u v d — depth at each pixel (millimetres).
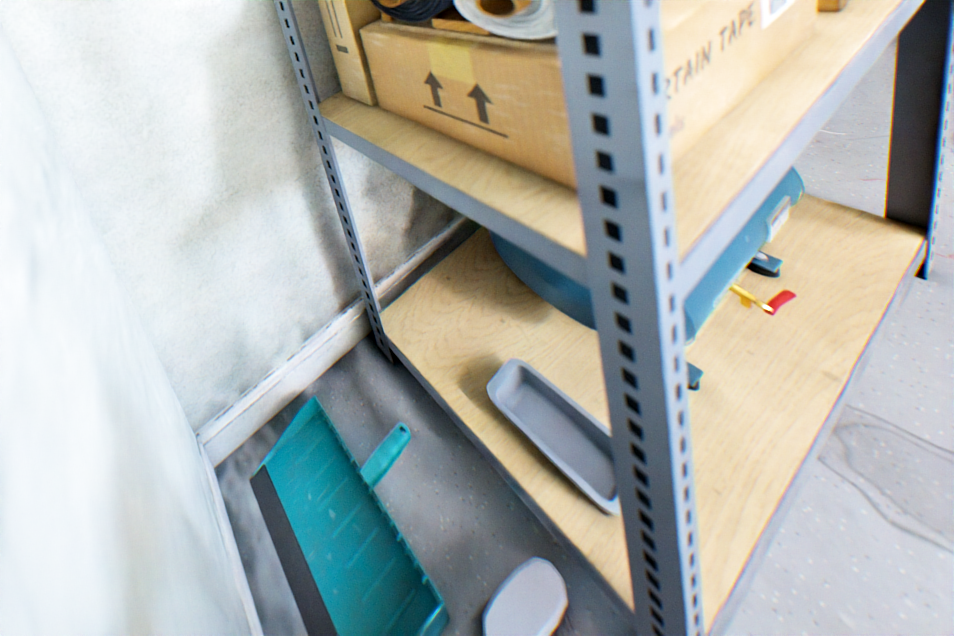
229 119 636
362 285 713
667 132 242
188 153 615
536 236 331
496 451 531
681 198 313
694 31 326
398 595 497
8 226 263
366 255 777
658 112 236
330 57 699
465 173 410
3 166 300
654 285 259
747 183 307
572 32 246
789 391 490
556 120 341
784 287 579
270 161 673
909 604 390
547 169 367
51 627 149
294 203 700
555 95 334
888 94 859
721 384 515
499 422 555
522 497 502
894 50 951
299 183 700
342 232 748
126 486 279
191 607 307
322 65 694
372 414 670
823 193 733
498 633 428
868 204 694
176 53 592
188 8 593
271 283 698
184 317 640
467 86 413
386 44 507
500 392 565
